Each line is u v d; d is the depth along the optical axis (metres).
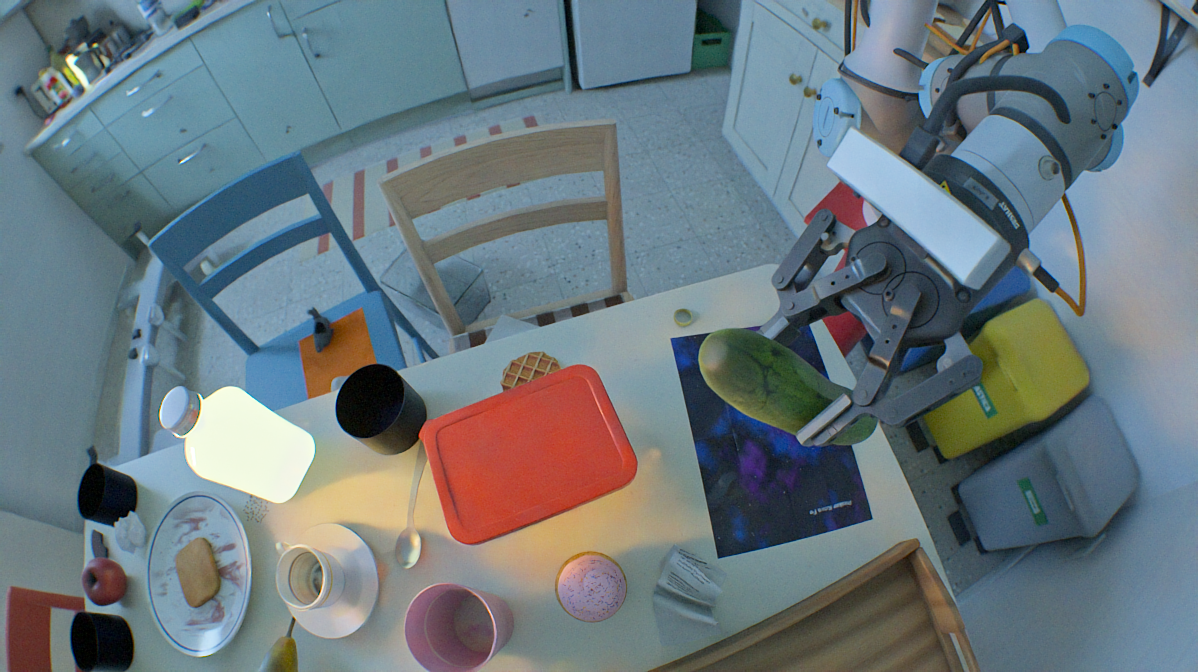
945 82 0.240
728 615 0.378
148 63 1.055
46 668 0.313
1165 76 0.390
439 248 0.738
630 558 0.408
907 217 0.167
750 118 1.456
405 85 1.682
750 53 1.292
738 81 1.418
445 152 0.620
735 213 1.596
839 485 0.427
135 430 1.066
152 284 1.360
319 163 1.888
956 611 0.316
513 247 1.556
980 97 0.209
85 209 1.337
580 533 0.420
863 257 0.229
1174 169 0.452
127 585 0.375
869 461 0.436
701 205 1.617
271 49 1.295
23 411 0.914
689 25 1.765
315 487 0.444
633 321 0.524
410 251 0.712
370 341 0.879
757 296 0.534
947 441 1.091
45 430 1.011
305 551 0.365
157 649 0.342
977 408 0.951
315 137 1.711
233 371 1.381
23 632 0.299
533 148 0.655
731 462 0.445
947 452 1.099
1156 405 0.614
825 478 0.431
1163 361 0.584
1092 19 0.492
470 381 0.497
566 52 1.794
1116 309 0.696
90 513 0.378
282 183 0.697
